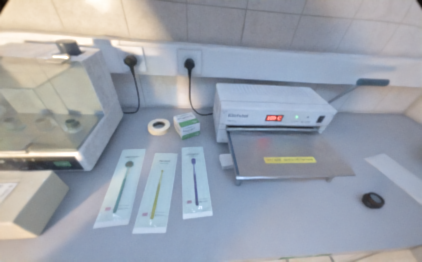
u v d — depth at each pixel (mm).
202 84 711
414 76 718
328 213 444
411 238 414
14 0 482
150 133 626
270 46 629
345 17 587
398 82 732
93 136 474
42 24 531
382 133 756
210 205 434
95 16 527
